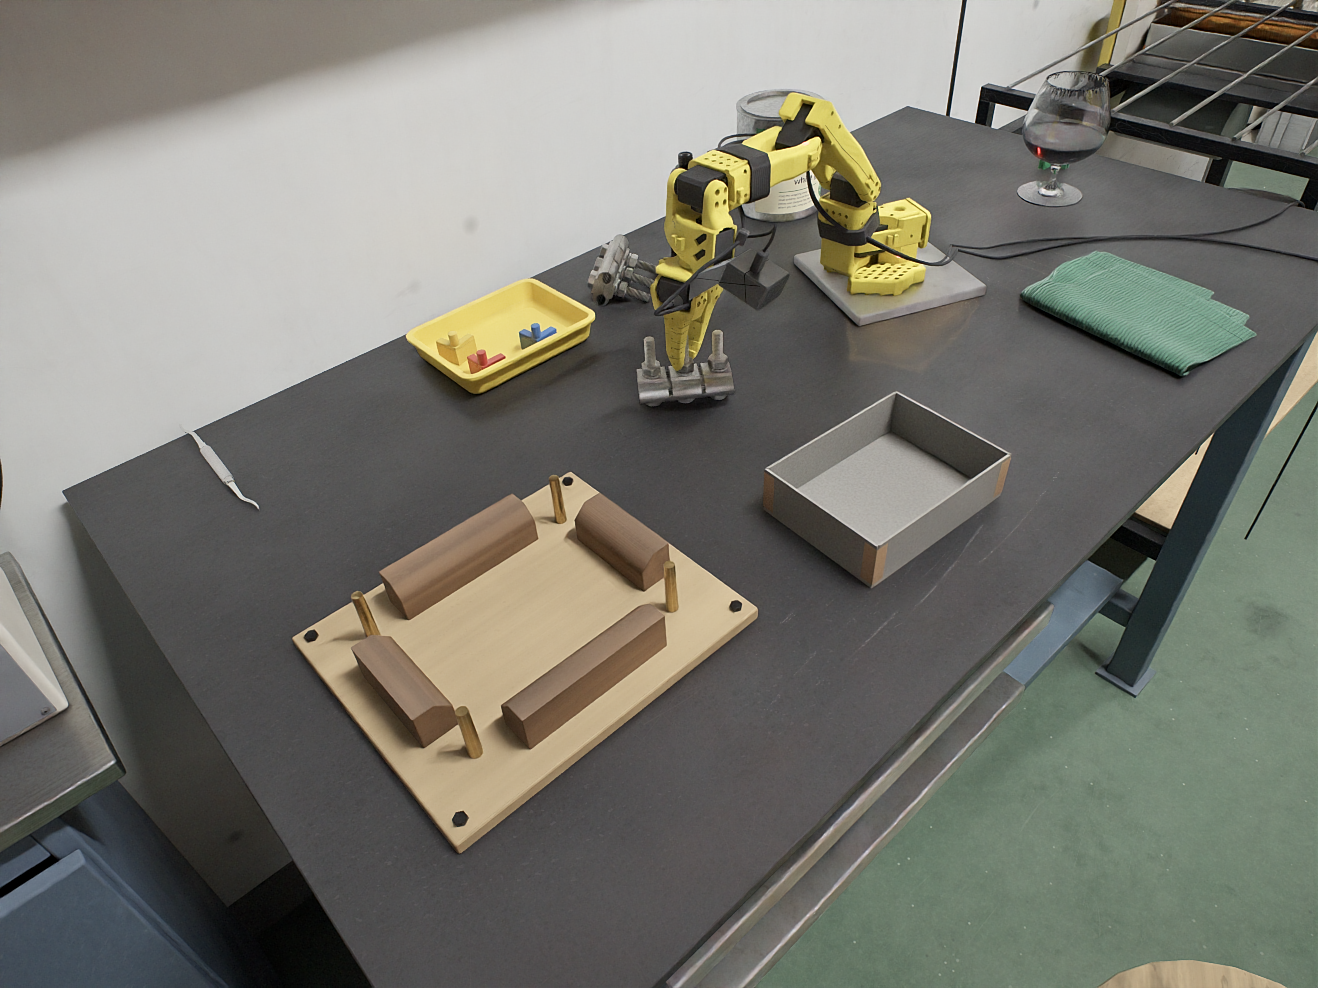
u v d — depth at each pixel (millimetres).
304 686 651
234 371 907
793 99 827
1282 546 1792
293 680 656
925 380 887
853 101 1368
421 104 908
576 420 871
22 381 782
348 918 524
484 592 694
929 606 673
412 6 856
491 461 832
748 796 567
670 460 818
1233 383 854
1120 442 800
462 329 993
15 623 667
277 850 1284
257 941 1331
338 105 853
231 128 800
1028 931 1278
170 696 1038
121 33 713
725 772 580
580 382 919
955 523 728
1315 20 1521
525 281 1024
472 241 1025
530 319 1010
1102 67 1712
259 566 747
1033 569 694
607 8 1001
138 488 833
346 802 580
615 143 1098
